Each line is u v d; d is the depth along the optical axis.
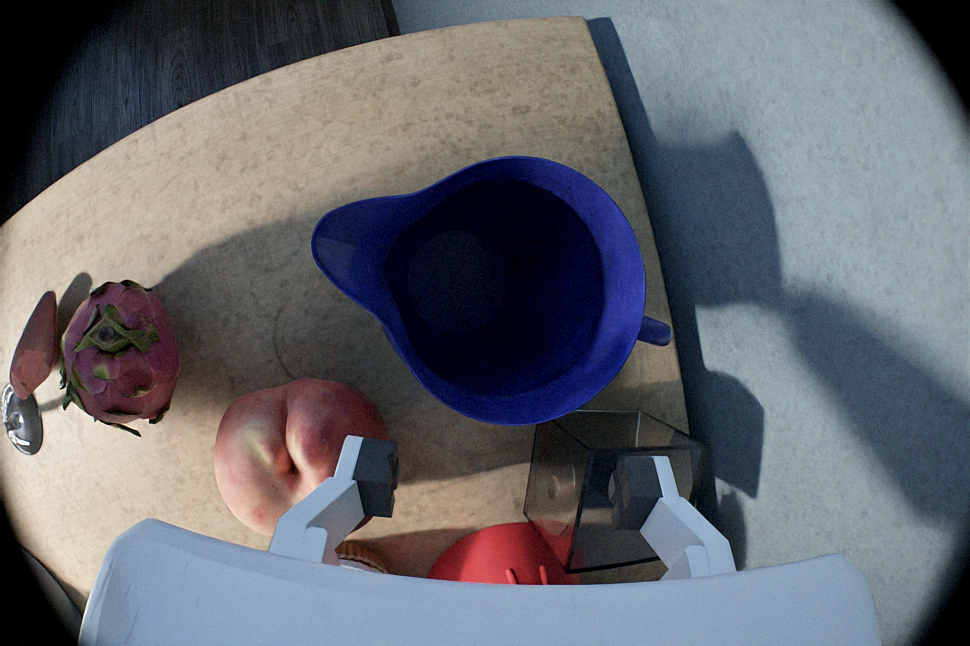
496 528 0.305
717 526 0.389
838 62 0.144
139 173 0.211
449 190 0.162
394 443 0.130
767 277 0.256
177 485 0.245
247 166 0.233
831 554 0.095
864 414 0.202
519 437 0.303
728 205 0.267
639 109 0.313
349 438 0.129
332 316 0.261
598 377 0.183
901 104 0.121
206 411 0.246
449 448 0.291
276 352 0.254
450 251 0.270
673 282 0.358
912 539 0.166
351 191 0.253
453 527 0.300
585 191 0.171
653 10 0.245
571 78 0.276
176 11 0.824
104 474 0.227
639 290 0.178
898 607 0.171
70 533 0.218
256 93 0.226
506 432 0.300
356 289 0.147
